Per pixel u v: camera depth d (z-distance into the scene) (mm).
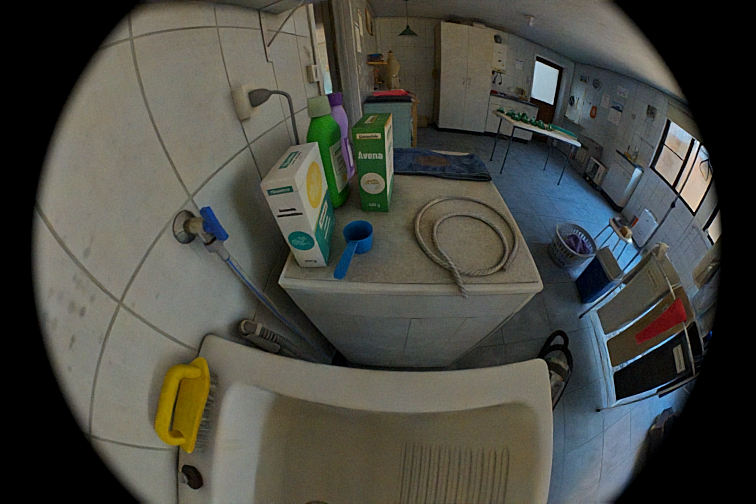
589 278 983
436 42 2228
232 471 136
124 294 121
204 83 195
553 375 613
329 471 284
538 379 191
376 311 425
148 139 133
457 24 1668
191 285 252
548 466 98
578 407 588
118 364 85
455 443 224
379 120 358
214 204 302
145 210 157
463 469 180
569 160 2862
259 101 303
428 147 2767
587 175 2232
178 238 221
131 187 126
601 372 663
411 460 252
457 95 2677
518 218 1678
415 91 3156
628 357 438
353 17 958
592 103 1707
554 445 493
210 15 109
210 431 156
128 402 75
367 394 215
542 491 72
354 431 358
